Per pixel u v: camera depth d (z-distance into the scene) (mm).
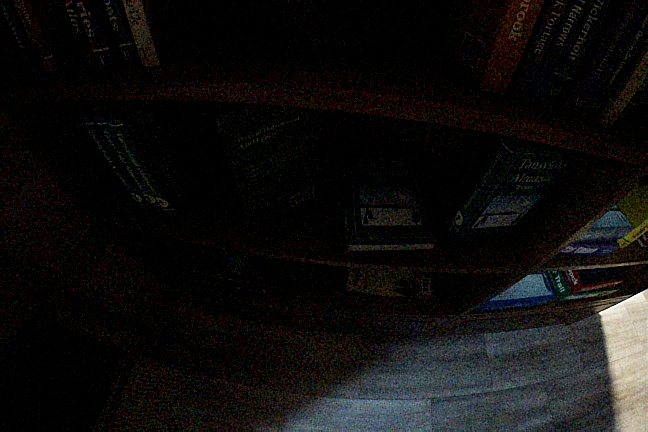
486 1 198
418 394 786
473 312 644
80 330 464
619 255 426
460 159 616
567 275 653
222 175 488
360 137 589
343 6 184
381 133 577
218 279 624
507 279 458
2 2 120
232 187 476
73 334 301
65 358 266
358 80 200
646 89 183
